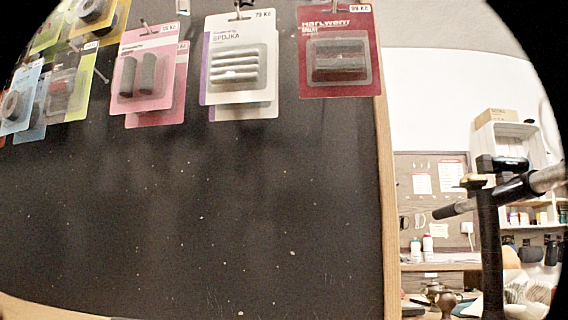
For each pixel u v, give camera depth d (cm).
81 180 41.9
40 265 40.3
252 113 35.3
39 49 40.7
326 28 31.3
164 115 37.1
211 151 39.4
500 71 220.5
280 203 36.5
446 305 36.3
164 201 39.0
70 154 43.2
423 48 234.9
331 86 30.6
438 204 206.5
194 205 38.2
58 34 40.2
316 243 34.9
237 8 31.7
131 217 39.3
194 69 42.6
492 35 200.3
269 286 34.8
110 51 46.4
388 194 33.9
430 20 200.4
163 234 38.1
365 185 35.4
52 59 44.0
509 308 31.8
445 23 200.7
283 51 40.9
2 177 45.4
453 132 217.1
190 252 37.0
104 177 41.3
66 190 42.0
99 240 39.4
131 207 39.6
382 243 33.9
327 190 36.0
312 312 33.4
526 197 32.5
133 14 47.5
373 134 36.5
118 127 42.6
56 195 42.2
